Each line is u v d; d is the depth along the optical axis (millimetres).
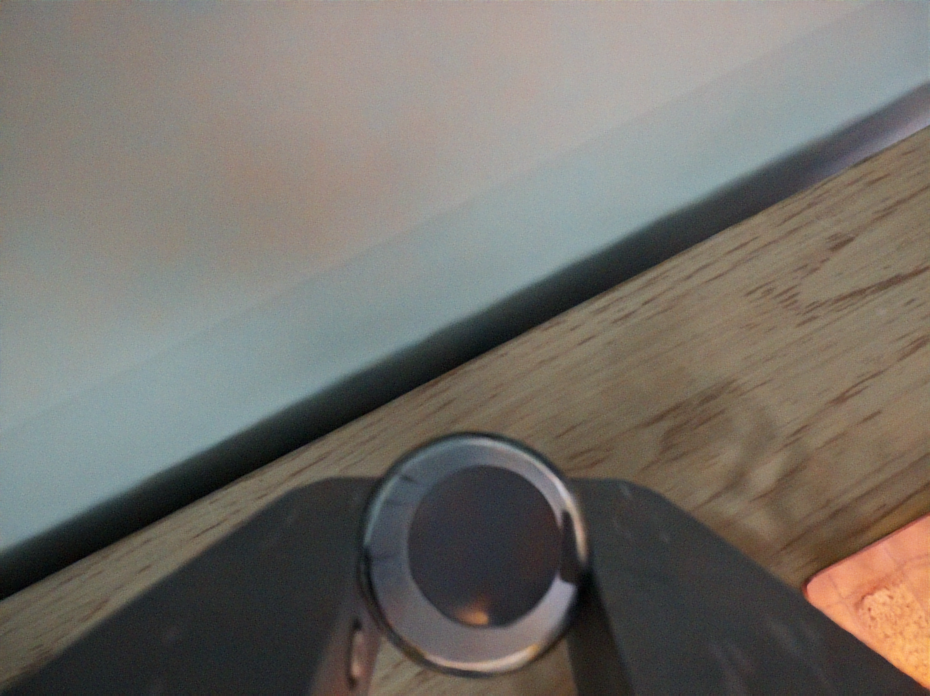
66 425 167
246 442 231
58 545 232
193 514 205
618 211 211
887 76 218
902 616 174
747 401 201
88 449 183
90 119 87
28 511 198
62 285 111
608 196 198
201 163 102
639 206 215
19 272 104
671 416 202
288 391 211
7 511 192
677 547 81
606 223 214
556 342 212
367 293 181
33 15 73
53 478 188
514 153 140
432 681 184
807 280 211
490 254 195
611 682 65
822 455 194
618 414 203
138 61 83
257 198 115
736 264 215
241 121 99
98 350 131
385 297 188
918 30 199
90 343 128
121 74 84
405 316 204
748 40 144
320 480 100
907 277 209
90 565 203
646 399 204
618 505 92
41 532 216
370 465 205
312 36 92
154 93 88
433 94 113
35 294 110
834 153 258
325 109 105
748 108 191
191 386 179
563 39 116
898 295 207
